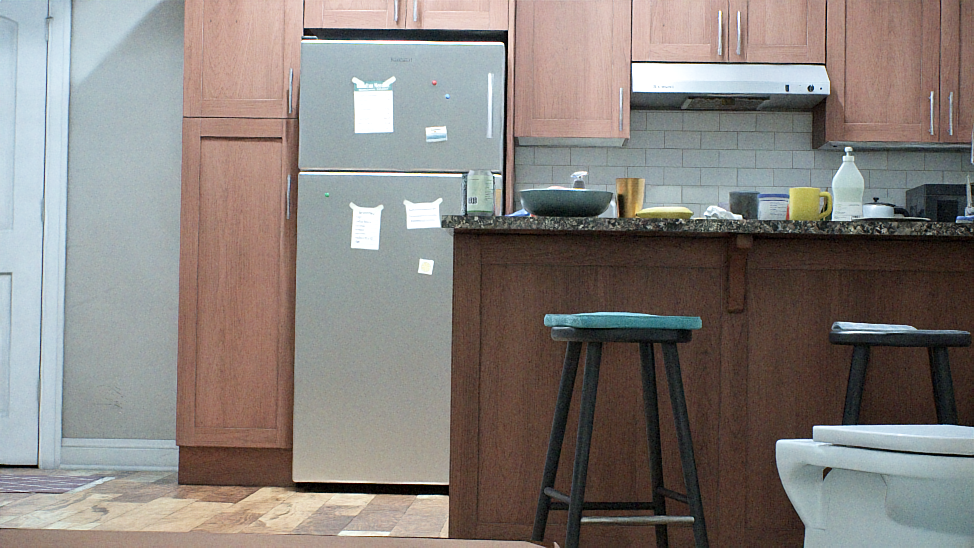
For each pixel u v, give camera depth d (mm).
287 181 6534
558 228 4348
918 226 4318
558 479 4622
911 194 6941
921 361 4598
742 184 7119
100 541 1737
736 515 4596
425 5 6582
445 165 6398
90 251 7212
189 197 6587
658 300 4625
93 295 7207
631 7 6905
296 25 6588
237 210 6587
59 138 7214
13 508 5732
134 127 7218
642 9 6831
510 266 4640
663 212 4452
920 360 4598
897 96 6797
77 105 7228
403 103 6409
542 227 4350
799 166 7113
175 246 7200
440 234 6393
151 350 7194
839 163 7107
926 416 4594
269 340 6571
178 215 7203
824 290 4611
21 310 7216
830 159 7109
